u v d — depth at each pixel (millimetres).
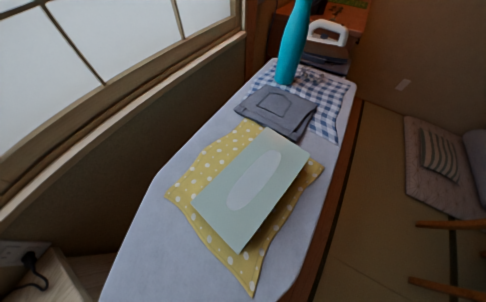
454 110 1202
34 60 207
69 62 250
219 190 256
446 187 988
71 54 247
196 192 303
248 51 706
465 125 1216
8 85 191
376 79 1430
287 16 685
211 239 257
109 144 355
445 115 1273
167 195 299
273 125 386
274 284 222
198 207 241
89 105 295
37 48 204
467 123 1196
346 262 835
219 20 519
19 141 228
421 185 1006
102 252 484
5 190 217
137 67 347
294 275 228
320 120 412
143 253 245
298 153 295
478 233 853
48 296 250
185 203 289
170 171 332
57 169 261
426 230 900
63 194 304
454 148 1091
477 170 961
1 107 193
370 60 1348
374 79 1440
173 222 274
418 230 905
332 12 720
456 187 980
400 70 1263
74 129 288
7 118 204
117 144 374
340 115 423
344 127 398
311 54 602
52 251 299
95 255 418
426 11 916
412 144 1222
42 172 255
